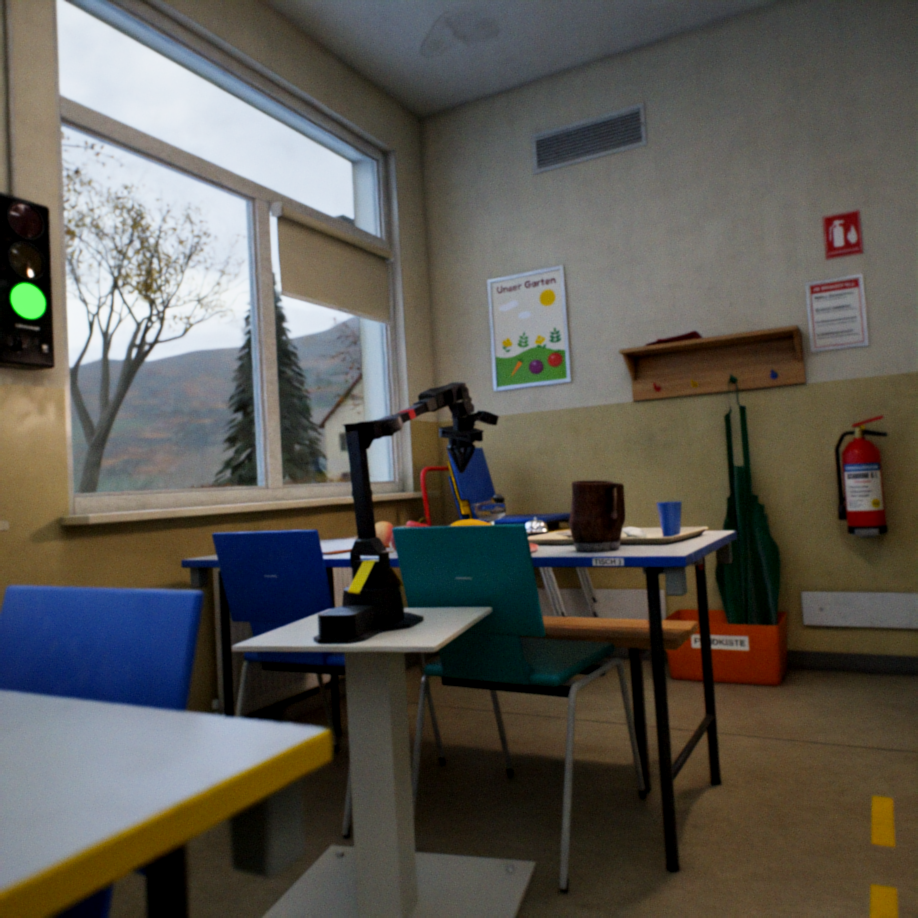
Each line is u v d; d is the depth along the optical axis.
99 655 0.875
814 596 3.453
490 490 4.069
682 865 1.806
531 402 4.143
